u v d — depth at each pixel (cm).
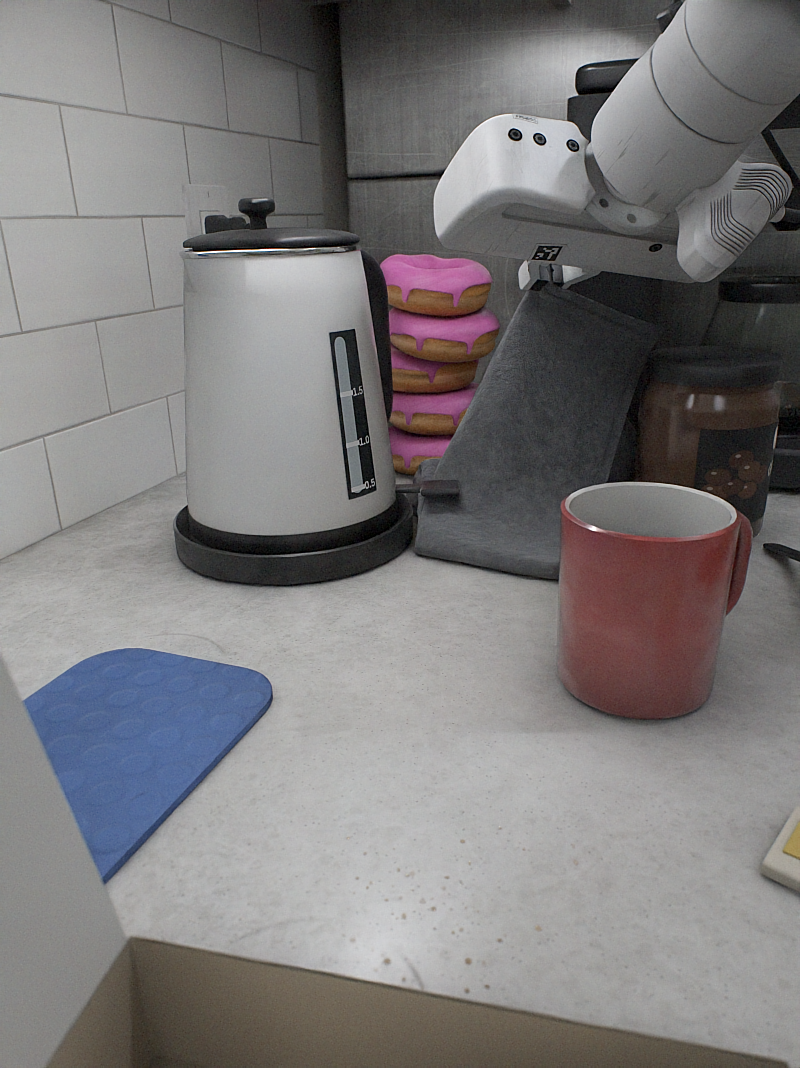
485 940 26.7
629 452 62.6
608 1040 18.7
